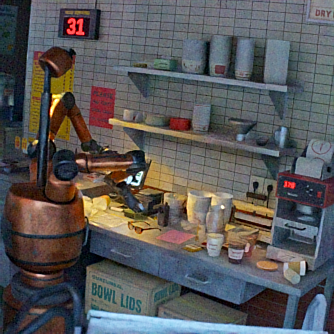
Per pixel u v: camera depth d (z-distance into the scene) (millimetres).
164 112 3518
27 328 1482
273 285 2522
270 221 3040
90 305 3380
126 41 3625
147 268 2938
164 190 3580
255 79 3142
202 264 2728
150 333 1731
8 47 6099
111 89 3730
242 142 3053
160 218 3172
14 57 6202
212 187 3381
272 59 2895
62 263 2724
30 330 1481
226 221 3204
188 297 3302
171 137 3508
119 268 3375
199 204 3232
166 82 3485
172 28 3418
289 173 2712
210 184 3386
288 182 2682
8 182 3631
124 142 3721
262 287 2815
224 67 3106
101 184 3645
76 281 3615
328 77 2904
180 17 3377
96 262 3743
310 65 2953
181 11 3368
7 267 3740
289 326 2524
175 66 3327
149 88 3558
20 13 6135
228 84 3246
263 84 2883
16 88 6317
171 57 3312
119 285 3237
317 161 2669
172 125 3290
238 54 3024
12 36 6111
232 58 3212
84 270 3659
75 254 2775
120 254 2979
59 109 3007
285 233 2907
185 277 2759
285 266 2609
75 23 3797
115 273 3294
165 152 3545
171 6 3404
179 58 3413
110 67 3722
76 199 2707
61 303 2794
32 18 4097
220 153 3325
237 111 3233
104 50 3736
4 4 5930
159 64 3292
